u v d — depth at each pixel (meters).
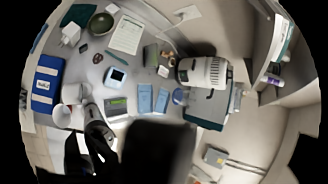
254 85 0.407
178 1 0.225
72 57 0.182
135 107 0.485
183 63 0.607
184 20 0.352
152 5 0.262
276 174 0.505
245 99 1.482
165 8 0.282
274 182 0.425
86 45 0.184
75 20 0.094
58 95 0.164
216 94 0.702
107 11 0.187
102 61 0.294
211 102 0.725
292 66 0.138
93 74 0.281
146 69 0.480
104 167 0.082
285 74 0.243
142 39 0.402
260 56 0.225
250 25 0.199
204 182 1.776
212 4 0.193
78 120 0.261
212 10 0.230
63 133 0.235
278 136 0.889
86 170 0.280
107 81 0.306
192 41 0.546
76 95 0.146
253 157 1.202
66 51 0.148
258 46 0.226
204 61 0.512
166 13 0.320
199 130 1.499
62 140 0.226
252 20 0.163
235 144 1.523
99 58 0.277
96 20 0.177
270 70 0.293
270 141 1.010
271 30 0.065
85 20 0.131
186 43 0.570
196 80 0.585
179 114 0.840
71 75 0.204
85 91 0.252
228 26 0.290
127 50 0.361
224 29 0.325
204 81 0.551
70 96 0.134
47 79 0.089
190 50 0.656
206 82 0.547
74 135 0.076
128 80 0.418
